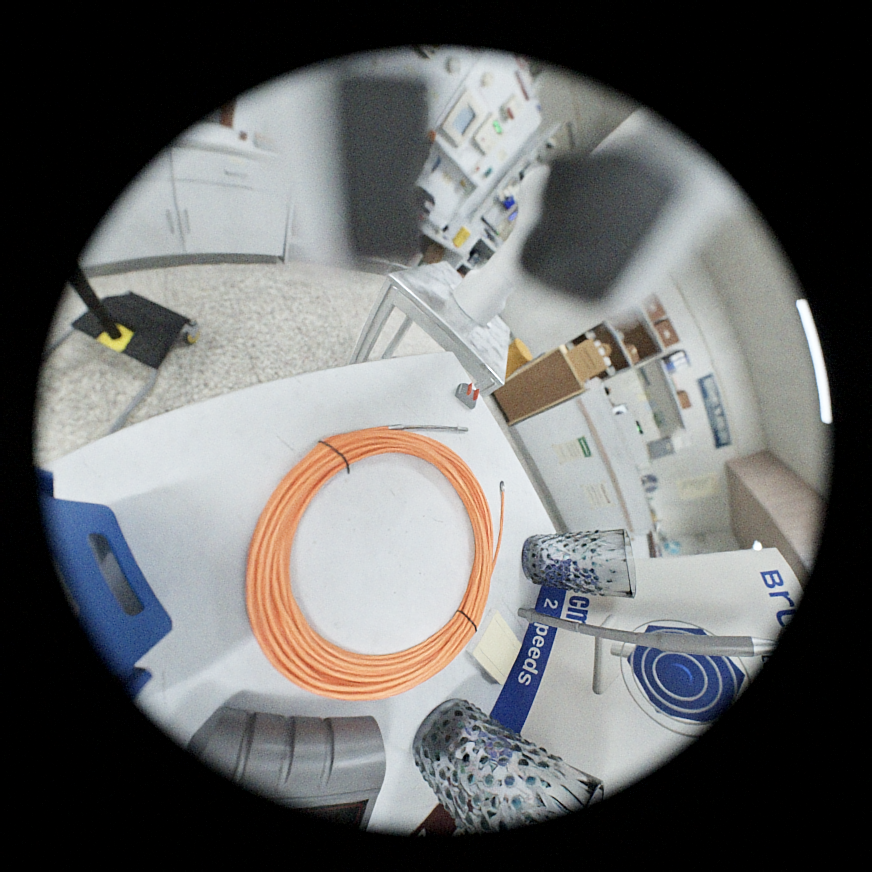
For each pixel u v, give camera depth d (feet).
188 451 0.292
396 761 0.243
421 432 0.712
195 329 1.777
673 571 0.478
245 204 1.700
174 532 0.236
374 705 0.303
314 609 0.341
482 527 0.652
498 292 1.472
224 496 0.316
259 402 0.417
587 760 0.184
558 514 6.252
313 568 0.375
